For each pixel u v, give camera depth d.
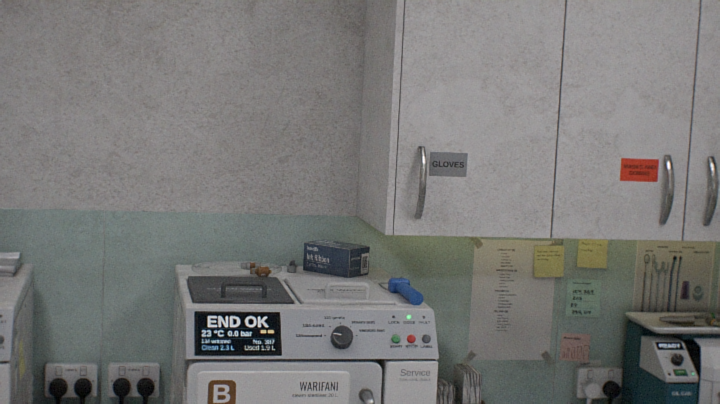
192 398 2.197
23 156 2.666
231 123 2.745
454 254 2.876
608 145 2.573
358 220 2.821
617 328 2.978
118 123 2.697
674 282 2.989
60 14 2.646
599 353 2.977
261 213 2.782
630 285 2.971
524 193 2.550
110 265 2.724
